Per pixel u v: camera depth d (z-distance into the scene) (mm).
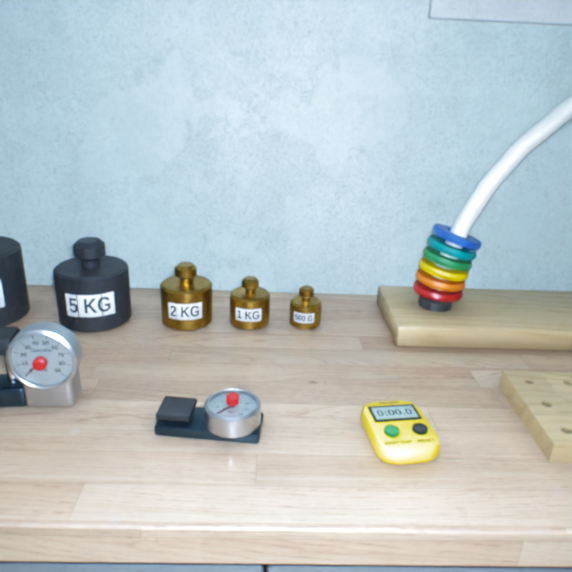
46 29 741
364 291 898
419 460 504
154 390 604
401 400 606
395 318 739
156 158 809
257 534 431
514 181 835
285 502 456
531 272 893
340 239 863
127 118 787
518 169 829
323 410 582
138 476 477
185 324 737
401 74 774
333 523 437
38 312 777
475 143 812
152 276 879
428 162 821
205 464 495
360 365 675
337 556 442
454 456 520
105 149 802
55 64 758
